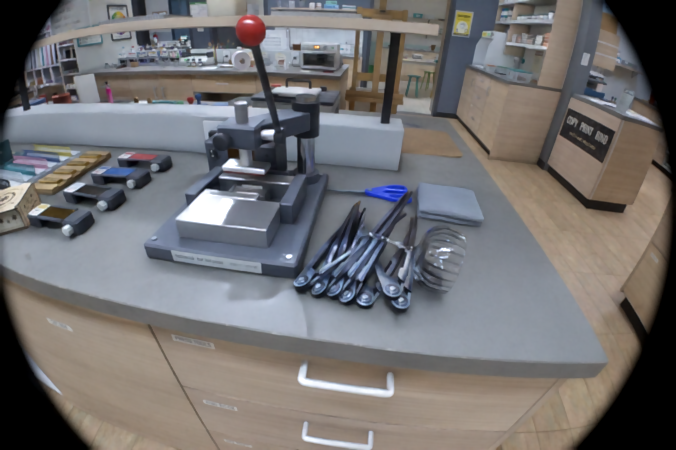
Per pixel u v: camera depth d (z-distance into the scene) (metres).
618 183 2.364
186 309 0.393
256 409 0.552
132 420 0.762
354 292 0.409
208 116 0.800
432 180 0.774
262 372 0.468
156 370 0.532
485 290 0.447
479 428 0.492
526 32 3.636
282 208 0.507
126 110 0.846
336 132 0.777
